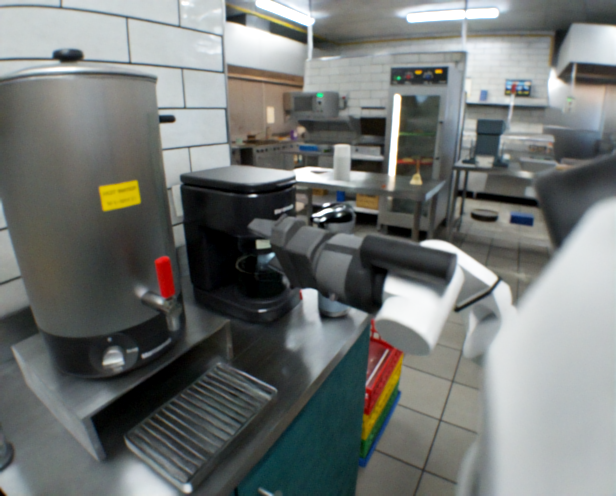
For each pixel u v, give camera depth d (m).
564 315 0.085
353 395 0.853
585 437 0.054
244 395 0.533
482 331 0.373
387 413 1.440
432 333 0.328
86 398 0.430
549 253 3.541
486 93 5.779
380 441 1.460
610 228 0.091
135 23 0.724
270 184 0.669
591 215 0.105
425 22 5.393
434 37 5.970
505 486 0.062
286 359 0.648
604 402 0.056
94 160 0.385
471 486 0.139
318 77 4.643
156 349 0.507
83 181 0.383
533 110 5.605
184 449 0.453
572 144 5.443
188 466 0.411
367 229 4.272
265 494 0.505
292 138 6.562
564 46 4.371
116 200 0.414
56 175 0.368
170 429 0.465
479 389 1.742
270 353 0.664
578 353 0.071
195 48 0.882
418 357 1.999
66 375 0.468
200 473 0.405
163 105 0.838
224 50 0.966
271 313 0.754
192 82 0.898
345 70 4.424
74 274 0.410
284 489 0.599
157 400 0.542
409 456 1.383
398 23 5.544
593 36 3.525
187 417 0.508
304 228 0.457
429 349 0.332
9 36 0.513
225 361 0.640
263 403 0.540
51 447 0.436
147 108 0.438
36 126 0.345
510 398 0.081
